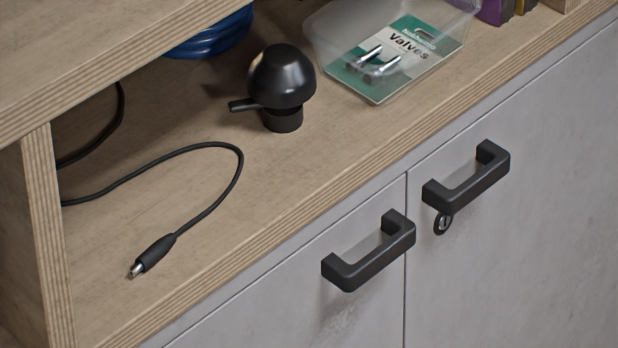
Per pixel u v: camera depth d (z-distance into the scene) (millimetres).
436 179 1270
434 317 1351
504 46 1280
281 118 1193
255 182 1158
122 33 955
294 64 1173
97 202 1145
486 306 1410
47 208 956
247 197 1145
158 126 1211
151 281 1081
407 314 1317
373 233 1234
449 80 1247
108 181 1163
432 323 1352
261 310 1164
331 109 1222
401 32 1288
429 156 1251
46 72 927
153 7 975
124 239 1114
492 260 1387
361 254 1233
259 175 1164
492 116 1296
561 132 1390
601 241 1528
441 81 1246
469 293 1379
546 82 1338
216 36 1264
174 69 1267
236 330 1151
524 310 1466
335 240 1199
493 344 1447
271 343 1190
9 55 941
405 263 1287
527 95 1324
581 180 1451
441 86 1241
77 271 1090
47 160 941
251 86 1181
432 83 1244
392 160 1205
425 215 1279
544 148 1378
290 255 1167
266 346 1186
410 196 1252
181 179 1163
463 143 1279
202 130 1206
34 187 942
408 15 1306
